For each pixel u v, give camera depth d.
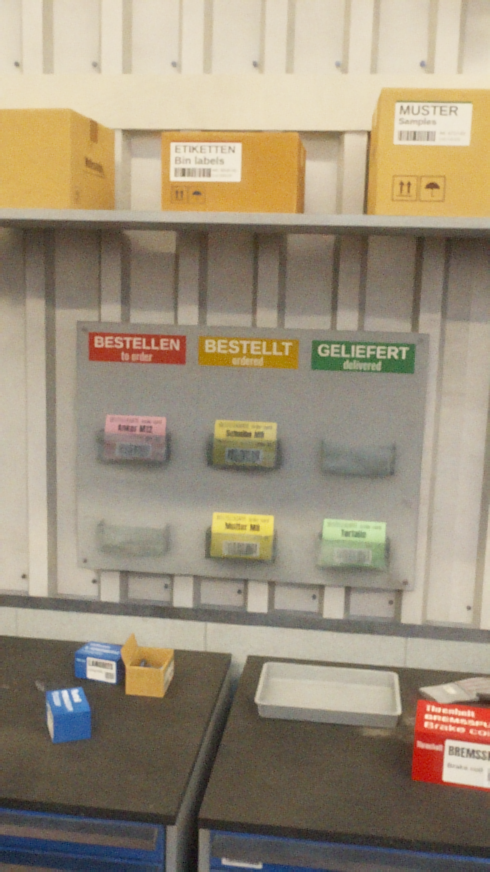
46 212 1.812
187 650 2.235
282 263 2.084
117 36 2.033
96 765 1.692
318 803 1.588
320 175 2.057
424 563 2.141
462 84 1.952
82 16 2.067
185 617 2.236
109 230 2.108
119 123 2.059
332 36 2.005
